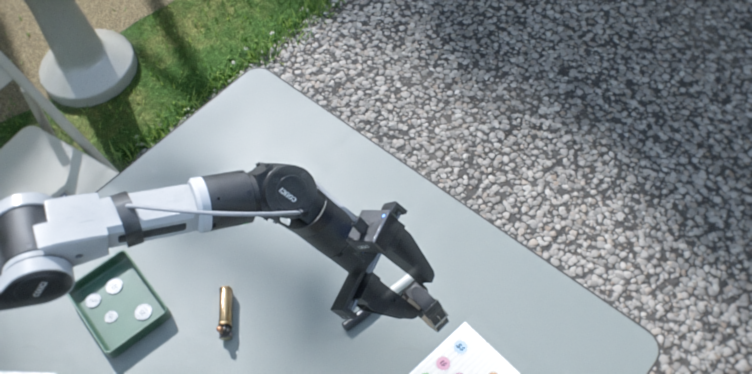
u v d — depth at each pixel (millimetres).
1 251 643
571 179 1901
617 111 2016
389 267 1008
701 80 2059
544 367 916
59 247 637
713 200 1839
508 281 985
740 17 2185
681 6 2226
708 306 1683
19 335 985
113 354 946
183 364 948
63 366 957
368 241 718
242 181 715
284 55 2214
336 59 2192
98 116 2124
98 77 2123
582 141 1967
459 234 1030
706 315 1672
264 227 1057
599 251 1779
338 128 1151
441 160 1960
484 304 969
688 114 1995
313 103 1183
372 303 788
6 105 2169
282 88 1205
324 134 1146
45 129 1586
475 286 984
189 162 1131
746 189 1851
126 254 1018
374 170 1101
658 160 1917
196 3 2369
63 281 648
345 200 1074
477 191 1898
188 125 1173
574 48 2157
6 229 648
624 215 1831
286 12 2319
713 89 2038
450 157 1964
